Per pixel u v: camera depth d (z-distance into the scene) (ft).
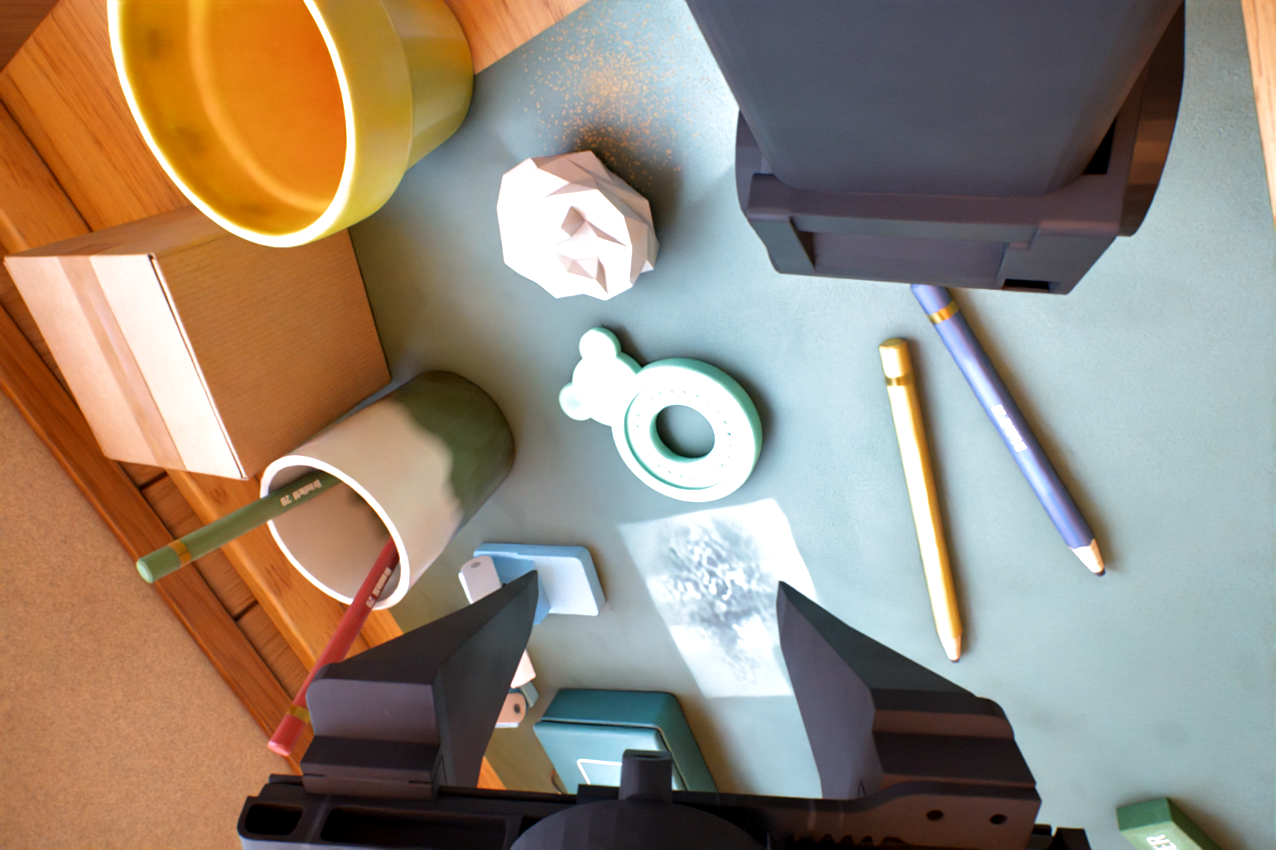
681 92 0.924
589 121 0.988
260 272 1.085
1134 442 0.905
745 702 1.393
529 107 1.012
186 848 1.468
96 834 1.357
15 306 1.417
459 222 1.144
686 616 1.347
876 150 0.368
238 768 1.578
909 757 0.489
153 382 1.074
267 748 1.637
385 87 0.784
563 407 1.196
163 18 0.858
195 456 1.122
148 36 0.854
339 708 0.535
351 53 0.739
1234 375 0.831
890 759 0.487
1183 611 0.979
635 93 0.946
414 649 0.562
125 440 1.179
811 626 0.639
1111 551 0.979
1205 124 0.740
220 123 0.944
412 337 1.295
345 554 1.230
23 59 1.358
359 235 1.235
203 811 1.506
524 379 1.239
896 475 1.052
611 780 1.489
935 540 1.041
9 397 1.381
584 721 1.476
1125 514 0.949
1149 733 1.084
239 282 1.055
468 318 1.225
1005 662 1.125
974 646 1.133
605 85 0.956
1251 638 0.961
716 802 0.488
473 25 0.990
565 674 1.571
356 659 0.541
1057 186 0.383
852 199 0.431
